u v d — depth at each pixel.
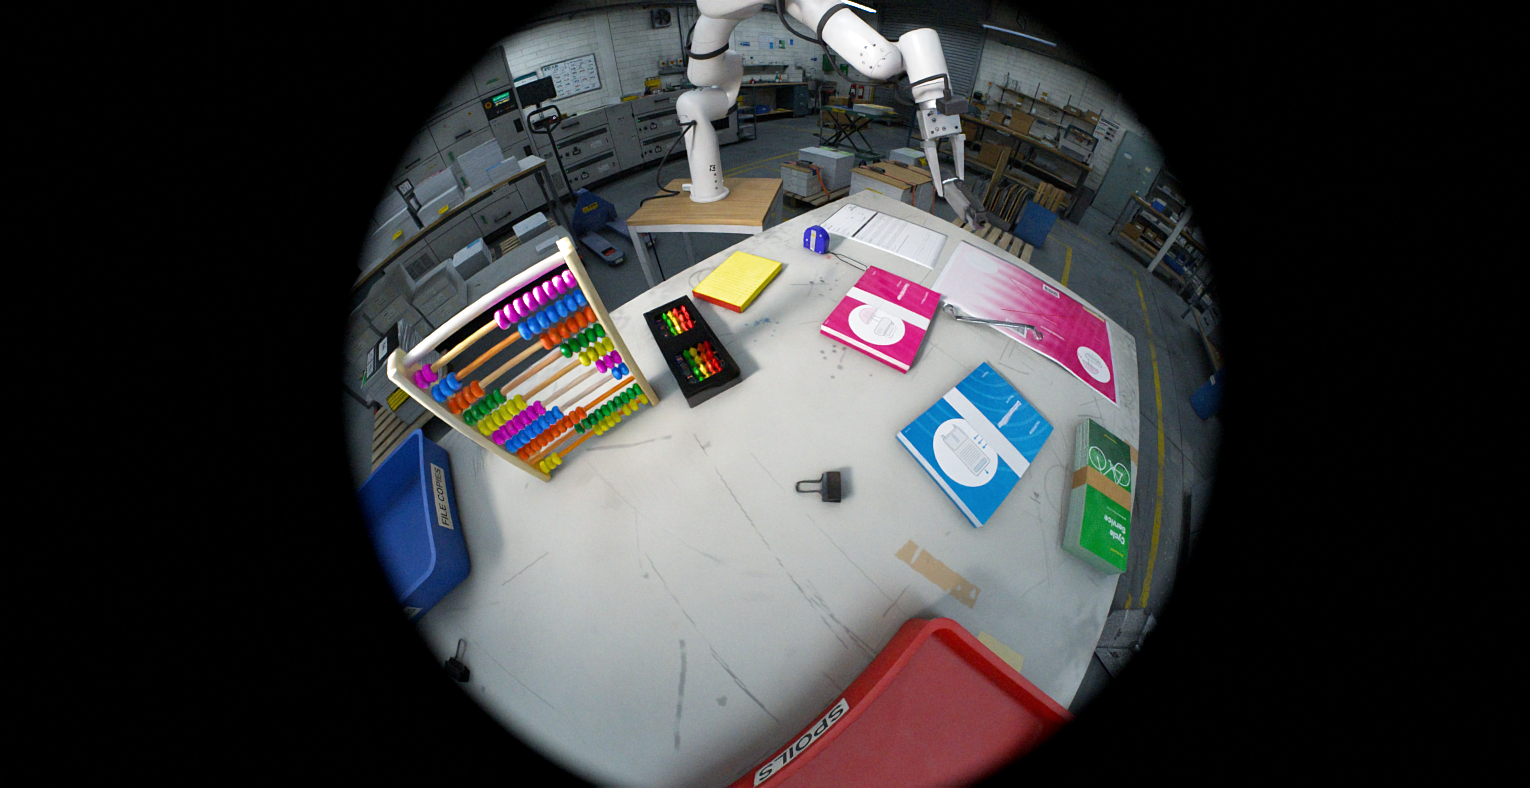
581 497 0.315
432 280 1.363
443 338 0.165
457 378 0.184
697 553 0.288
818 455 0.354
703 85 0.555
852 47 0.344
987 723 0.167
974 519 0.292
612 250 2.102
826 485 0.324
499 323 0.189
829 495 0.312
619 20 2.802
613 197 3.014
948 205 2.891
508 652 0.197
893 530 0.302
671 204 0.814
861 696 0.177
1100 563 0.237
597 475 0.332
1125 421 0.370
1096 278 2.273
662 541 0.293
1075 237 2.861
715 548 0.291
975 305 0.526
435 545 0.201
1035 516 0.298
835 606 0.258
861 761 0.161
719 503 0.320
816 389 0.410
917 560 0.282
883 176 1.902
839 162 2.386
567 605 0.242
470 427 0.210
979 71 4.260
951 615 0.245
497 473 0.322
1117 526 0.248
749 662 0.226
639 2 2.599
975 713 0.177
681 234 2.335
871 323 0.459
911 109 5.943
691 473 0.339
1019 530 0.290
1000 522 0.298
